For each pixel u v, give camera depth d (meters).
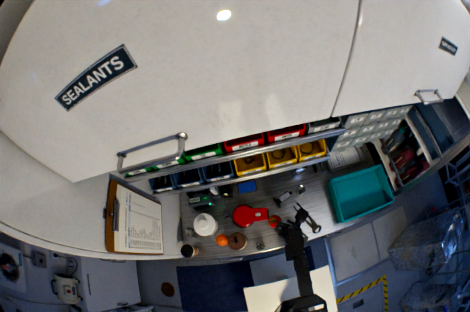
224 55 0.149
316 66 0.170
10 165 0.115
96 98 0.150
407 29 0.102
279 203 0.837
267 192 0.889
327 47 0.147
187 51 0.138
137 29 0.105
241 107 0.215
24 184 0.151
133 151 0.252
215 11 0.109
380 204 0.714
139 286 1.462
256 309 0.614
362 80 0.190
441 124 0.333
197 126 0.232
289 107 0.227
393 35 0.118
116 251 0.379
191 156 0.469
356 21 0.118
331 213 0.770
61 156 0.212
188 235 0.832
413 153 0.584
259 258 1.488
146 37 0.114
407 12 0.080
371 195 0.752
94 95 0.146
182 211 0.918
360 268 1.201
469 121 0.260
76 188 0.314
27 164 0.167
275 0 0.104
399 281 0.948
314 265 1.349
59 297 0.475
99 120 0.179
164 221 0.731
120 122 0.193
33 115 0.119
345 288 1.147
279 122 0.253
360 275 1.164
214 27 0.122
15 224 0.099
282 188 0.884
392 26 0.107
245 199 0.893
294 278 0.661
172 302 1.352
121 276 1.243
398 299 0.829
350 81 0.191
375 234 1.319
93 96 0.146
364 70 0.174
